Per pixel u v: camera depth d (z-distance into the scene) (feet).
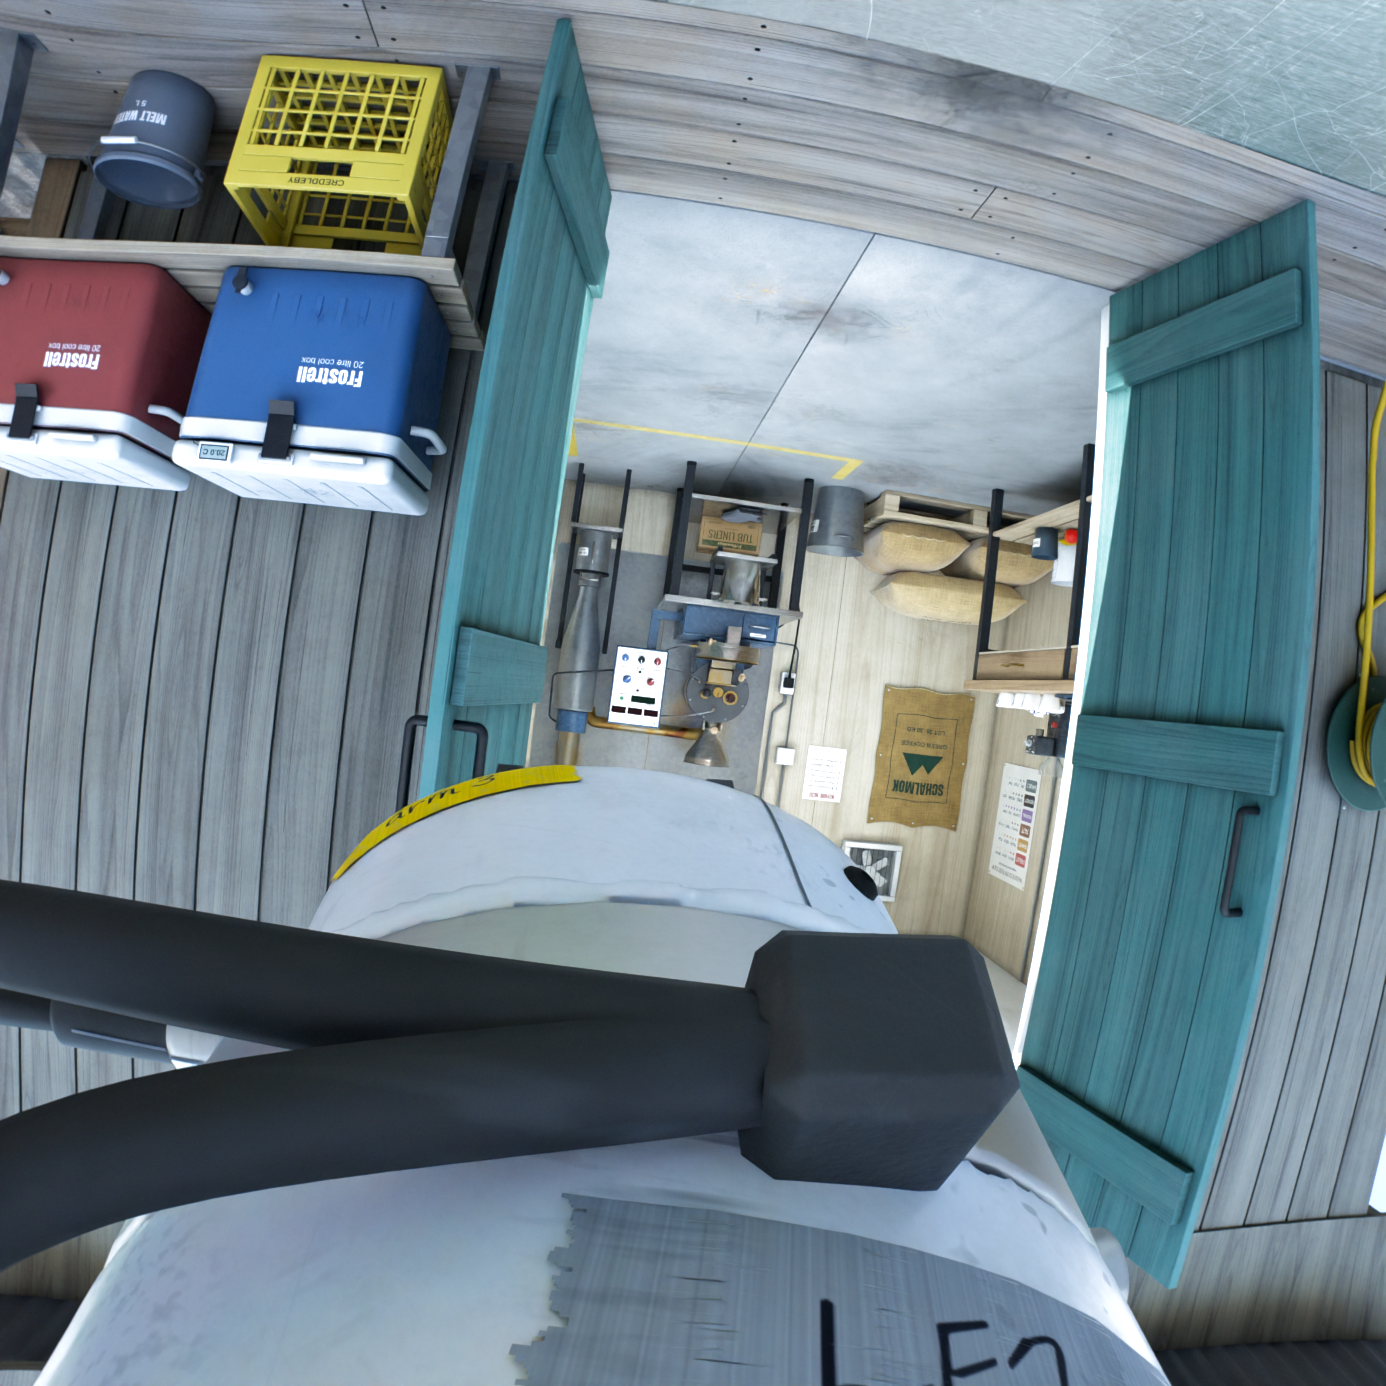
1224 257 5.194
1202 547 5.317
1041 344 7.645
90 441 4.448
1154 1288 6.448
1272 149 0.761
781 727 16.422
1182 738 5.233
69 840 5.666
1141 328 6.006
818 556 16.486
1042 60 0.716
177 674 5.754
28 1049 5.613
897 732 16.593
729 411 11.029
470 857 0.309
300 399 4.578
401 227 5.893
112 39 4.341
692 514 15.109
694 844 0.323
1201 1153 4.495
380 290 4.631
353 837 5.876
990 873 15.997
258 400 4.556
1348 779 6.462
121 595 5.711
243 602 5.801
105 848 5.695
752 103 4.792
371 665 5.889
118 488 5.735
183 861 5.755
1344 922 6.627
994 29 0.687
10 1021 0.283
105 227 5.512
